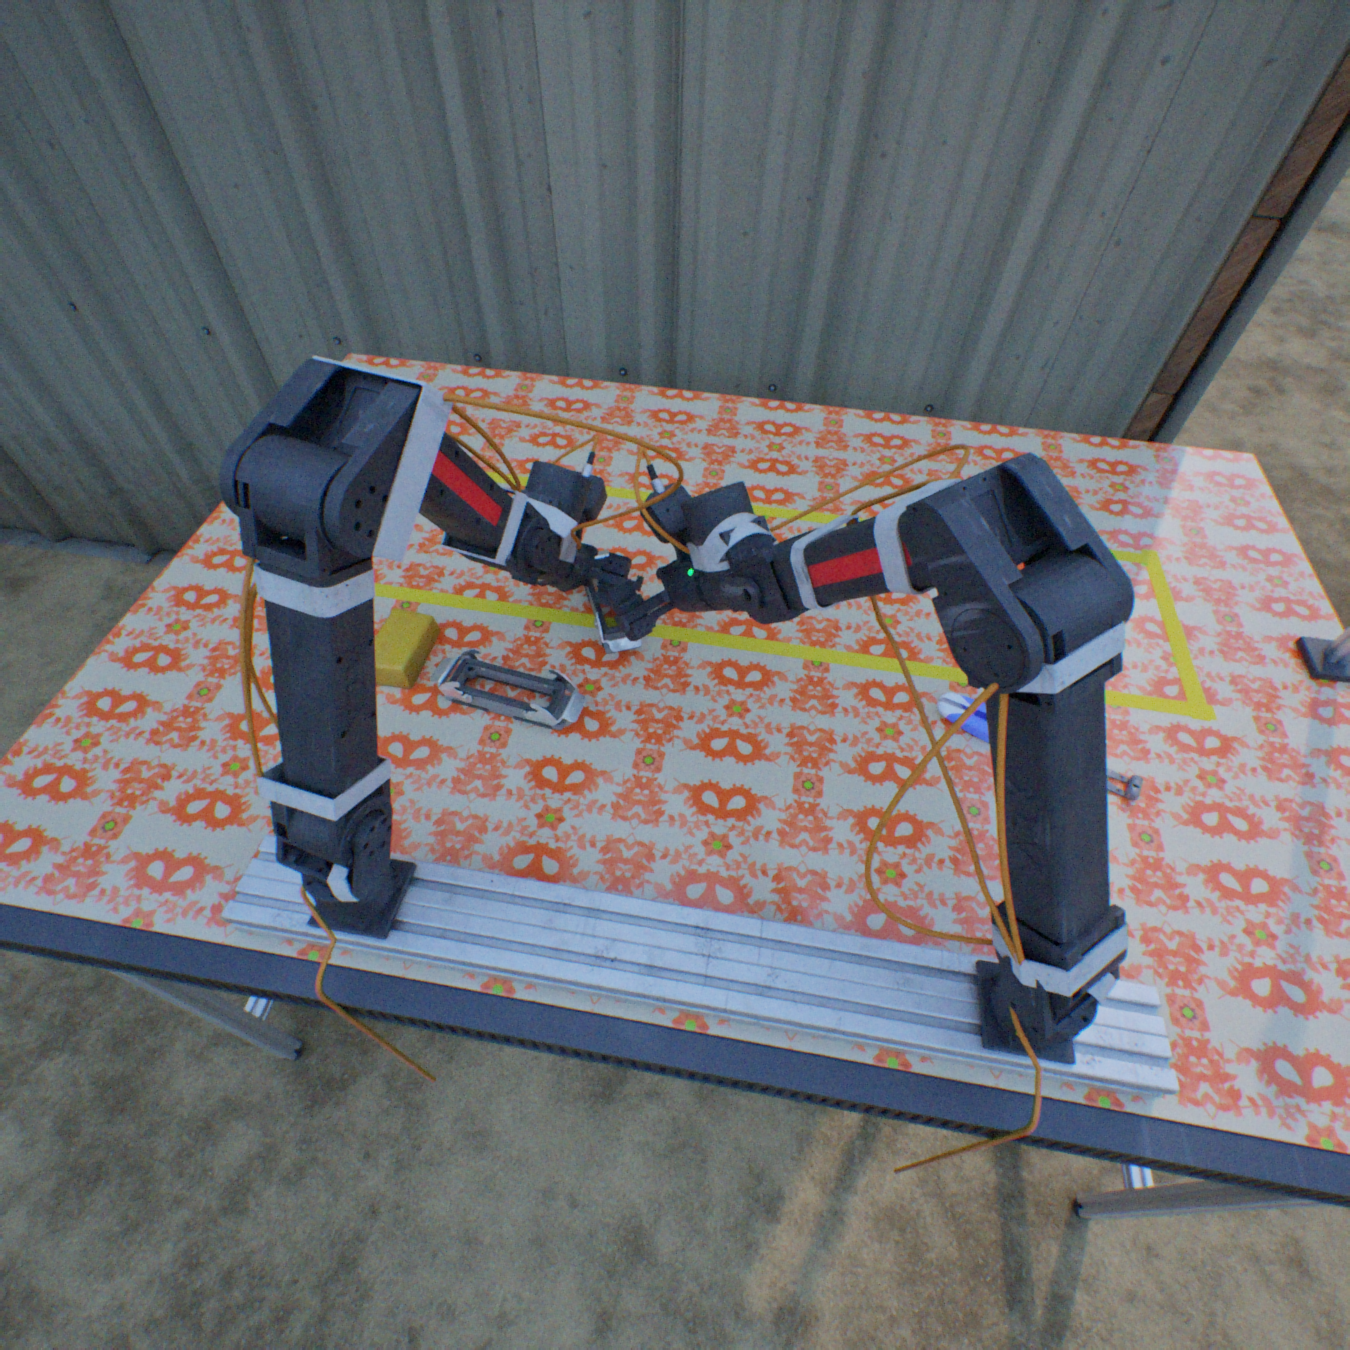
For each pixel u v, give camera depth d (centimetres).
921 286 128.3
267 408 45.1
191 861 71.8
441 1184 128.9
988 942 55.0
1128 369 133.1
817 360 139.5
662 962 62.9
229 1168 129.7
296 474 42.3
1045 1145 62.5
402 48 114.4
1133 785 78.5
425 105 120.0
